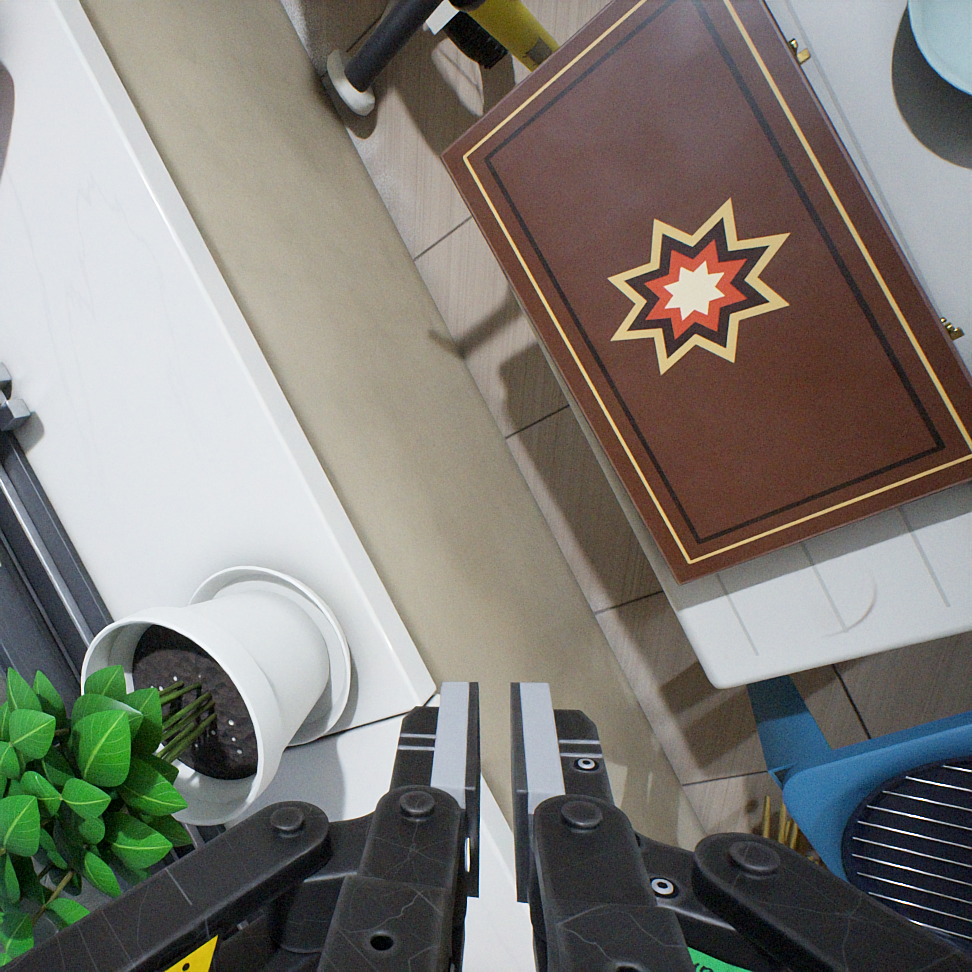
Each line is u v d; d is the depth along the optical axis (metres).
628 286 0.636
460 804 0.115
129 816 0.309
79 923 0.099
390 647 0.436
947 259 0.568
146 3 0.877
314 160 1.076
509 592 1.029
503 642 0.958
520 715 0.129
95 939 0.096
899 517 0.633
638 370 0.651
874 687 1.064
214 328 0.431
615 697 1.182
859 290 0.555
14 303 0.515
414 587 0.842
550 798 0.107
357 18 1.158
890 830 0.744
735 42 0.550
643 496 0.681
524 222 0.664
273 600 0.447
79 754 0.290
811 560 0.677
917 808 0.725
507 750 0.863
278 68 1.102
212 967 0.099
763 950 0.087
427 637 0.823
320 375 0.860
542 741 0.121
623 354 0.654
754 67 0.548
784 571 0.691
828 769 0.760
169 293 0.441
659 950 0.075
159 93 0.824
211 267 0.442
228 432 0.450
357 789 0.484
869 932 0.079
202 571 0.498
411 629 0.805
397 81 1.155
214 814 0.411
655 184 0.603
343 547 0.437
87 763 0.287
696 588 0.737
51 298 0.494
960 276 0.567
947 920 0.742
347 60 1.131
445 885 0.095
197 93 0.889
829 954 0.077
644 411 0.659
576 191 0.634
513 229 0.670
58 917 0.313
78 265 0.473
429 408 1.056
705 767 1.230
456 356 1.213
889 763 0.728
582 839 0.098
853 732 1.097
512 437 1.232
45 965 0.093
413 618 0.816
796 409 0.599
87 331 0.486
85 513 0.544
